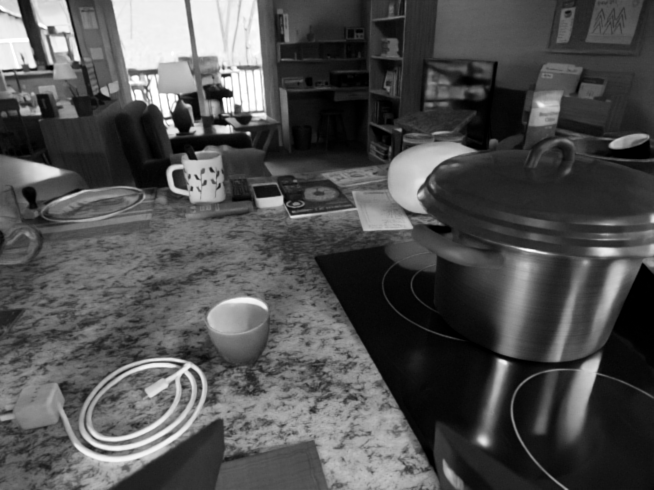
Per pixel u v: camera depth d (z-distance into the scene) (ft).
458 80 9.973
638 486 1.009
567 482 1.027
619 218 1.097
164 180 8.177
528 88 8.248
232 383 1.385
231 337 1.326
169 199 3.049
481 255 1.225
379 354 1.476
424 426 1.195
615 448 1.108
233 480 1.068
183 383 1.388
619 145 3.572
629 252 1.086
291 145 16.501
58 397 1.268
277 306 1.786
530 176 1.305
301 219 2.653
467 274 1.420
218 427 0.361
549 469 1.061
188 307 1.791
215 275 2.034
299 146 16.924
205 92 14.667
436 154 2.427
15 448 1.161
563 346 1.363
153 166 8.054
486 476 0.282
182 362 1.465
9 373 1.437
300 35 16.182
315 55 16.642
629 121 6.644
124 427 1.228
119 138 7.796
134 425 1.234
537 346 1.374
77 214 2.754
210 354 1.517
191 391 1.355
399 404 1.279
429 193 1.441
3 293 1.917
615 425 1.176
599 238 1.090
